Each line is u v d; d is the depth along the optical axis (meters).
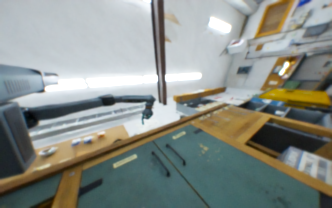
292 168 0.402
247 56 4.103
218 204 0.301
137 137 0.601
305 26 2.835
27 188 0.361
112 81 2.144
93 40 1.746
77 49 1.688
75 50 1.681
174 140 0.591
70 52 1.659
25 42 1.379
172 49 2.670
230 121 0.797
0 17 1.205
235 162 0.437
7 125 0.227
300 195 0.316
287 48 3.167
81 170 0.424
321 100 1.513
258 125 0.726
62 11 1.430
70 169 0.429
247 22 3.704
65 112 0.481
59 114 0.463
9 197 0.336
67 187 0.360
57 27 1.470
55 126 1.652
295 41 3.027
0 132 0.219
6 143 0.232
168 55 2.686
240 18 3.602
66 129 1.458
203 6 2.595
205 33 3.036
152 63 2.540
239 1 2.906
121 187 0.355
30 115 0.397
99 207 0.303
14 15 1.248
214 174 0.389
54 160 0.988
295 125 0.743
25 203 0.318
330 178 0.419
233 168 0.410
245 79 4.438
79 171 0.419
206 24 2.906
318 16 2.598
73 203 0.314
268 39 3.481
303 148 0.839
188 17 2.508
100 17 1.665
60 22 1.465
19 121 0.260
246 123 0.759
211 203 0.304
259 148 1.004
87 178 0.389
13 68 0.253
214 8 2.807
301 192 0.324
